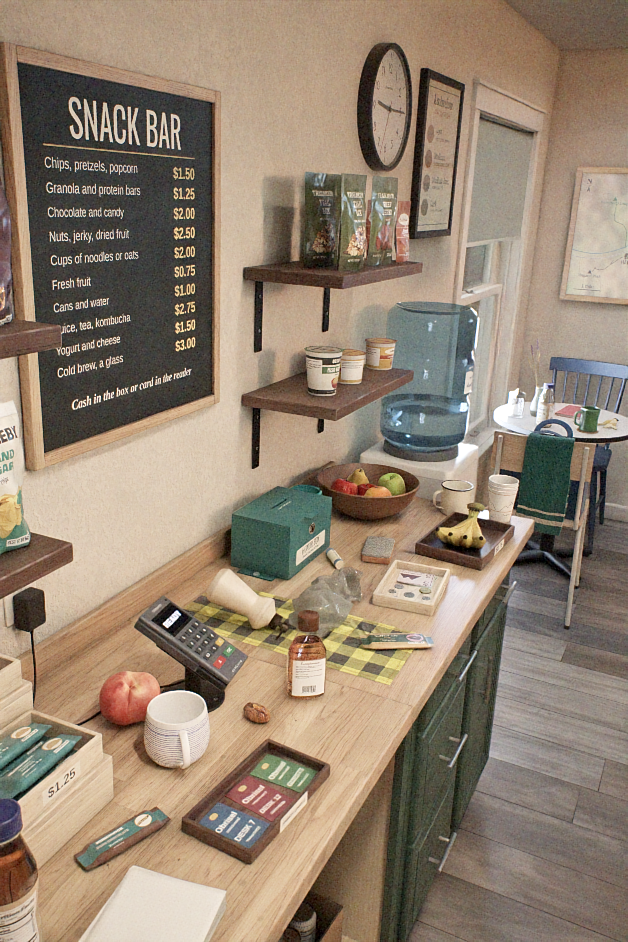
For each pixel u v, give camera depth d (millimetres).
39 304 1315
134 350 1549
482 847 2374
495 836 2417
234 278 1853
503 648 3412
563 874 2296
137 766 1266
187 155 1594
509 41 3472
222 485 1965
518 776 2668
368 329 2625
